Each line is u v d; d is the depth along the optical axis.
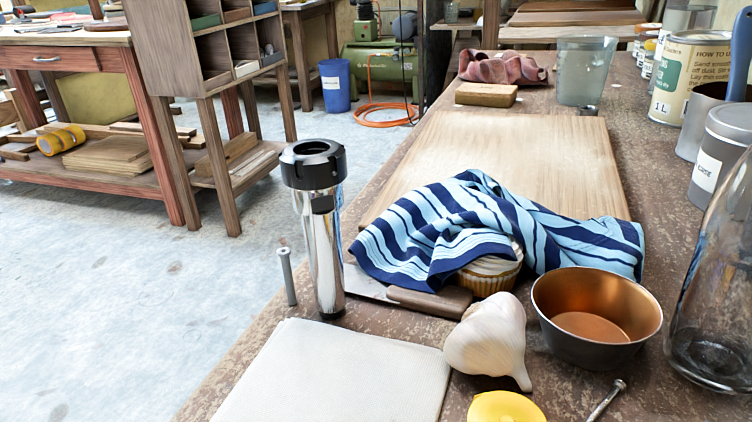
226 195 2.016
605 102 0.916
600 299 0.402
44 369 1.494
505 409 0.317
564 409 0.330
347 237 0.542
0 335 1.644
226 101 2.471
